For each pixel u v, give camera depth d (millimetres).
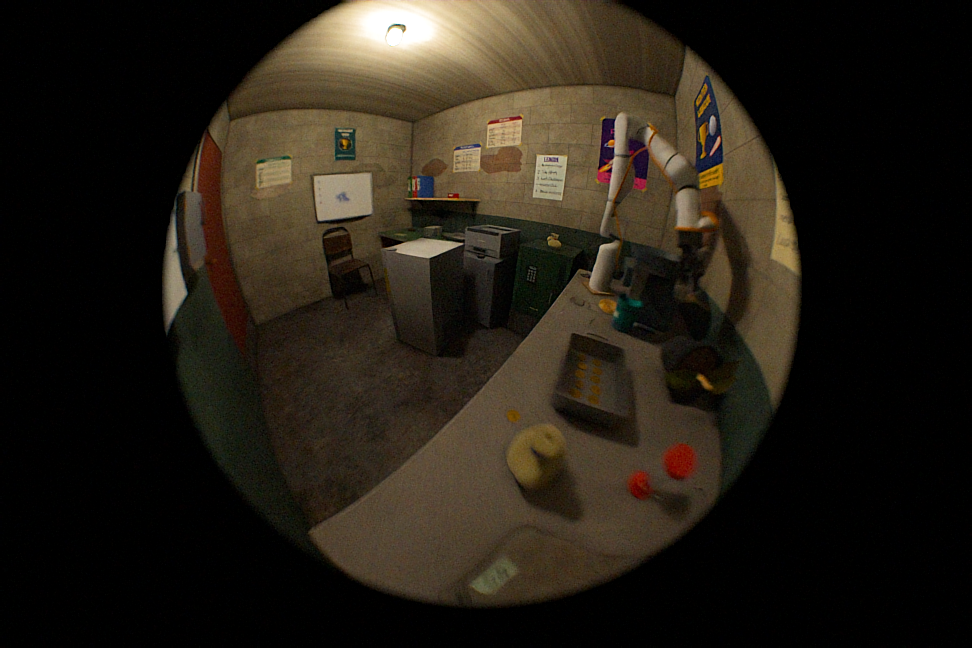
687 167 289
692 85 313
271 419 730
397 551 96
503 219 2082
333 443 780
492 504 178
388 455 811
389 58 819
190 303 281
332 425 880
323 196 1816
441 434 274
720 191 389
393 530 125
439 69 1086
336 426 883
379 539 106
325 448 734
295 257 1767
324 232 1945
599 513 144
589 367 416
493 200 2072
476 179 2100
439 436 270
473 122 1842
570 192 1579
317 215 1834
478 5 362
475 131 1875
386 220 2663
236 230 1069
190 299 286
